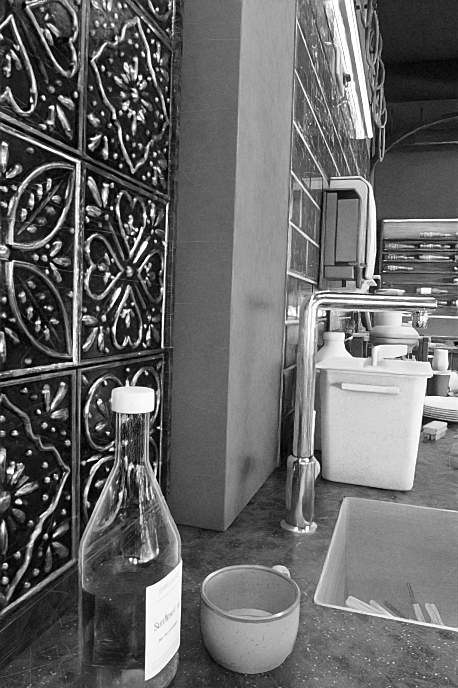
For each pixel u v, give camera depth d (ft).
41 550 1.579
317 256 4.389
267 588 1.675
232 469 2.427
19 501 1.465
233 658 1.414
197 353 2.353
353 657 1.520
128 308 2.028
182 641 1.574
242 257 2.392
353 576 2.869
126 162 1.940
